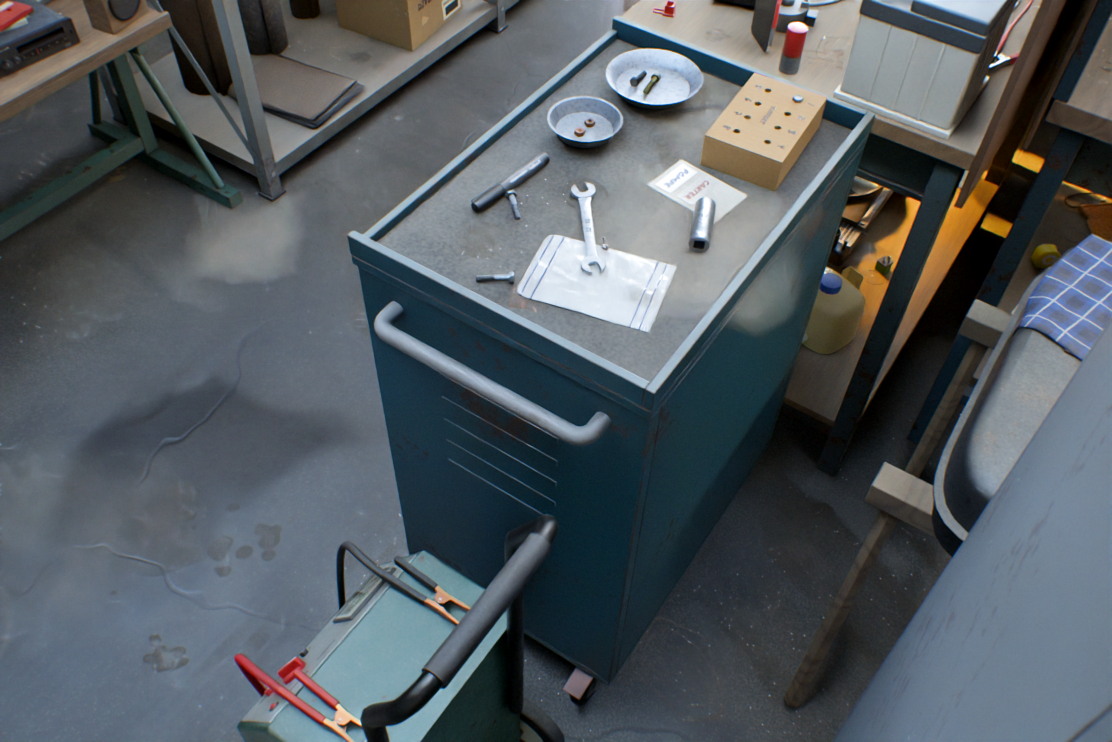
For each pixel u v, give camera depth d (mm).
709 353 1213
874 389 2095
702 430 1389
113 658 1832
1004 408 1312
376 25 2951
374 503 2066
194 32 2631
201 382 2253
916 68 1454
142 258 2500
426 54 2951
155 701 1784
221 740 1744
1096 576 422
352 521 2037
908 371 2354
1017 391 1331
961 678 640
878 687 1276
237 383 2255
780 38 1658
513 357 1196
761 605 1950
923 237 1631
